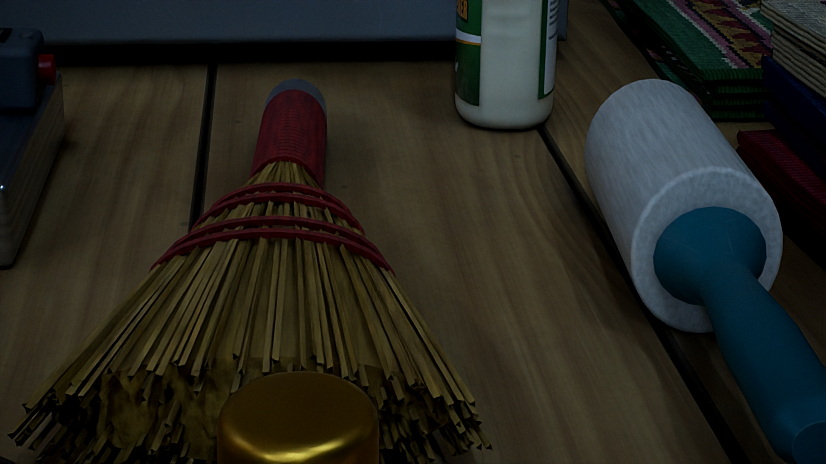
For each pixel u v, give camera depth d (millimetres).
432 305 484
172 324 382
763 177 568
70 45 738
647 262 457
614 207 486
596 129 535
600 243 538
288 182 491
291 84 618
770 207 453
